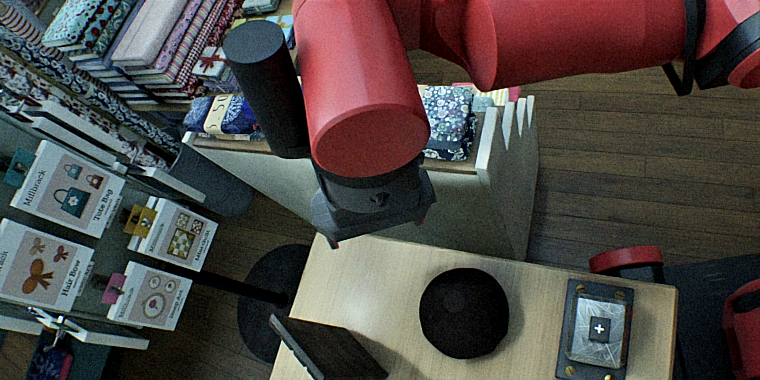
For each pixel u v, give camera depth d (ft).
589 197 4.469
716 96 4.364
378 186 0.982
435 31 0.915
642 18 0.743
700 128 4.300
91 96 4.045
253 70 0.721
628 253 3.520
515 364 1.569
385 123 0.676
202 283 3.937
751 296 1.933
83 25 3.995
